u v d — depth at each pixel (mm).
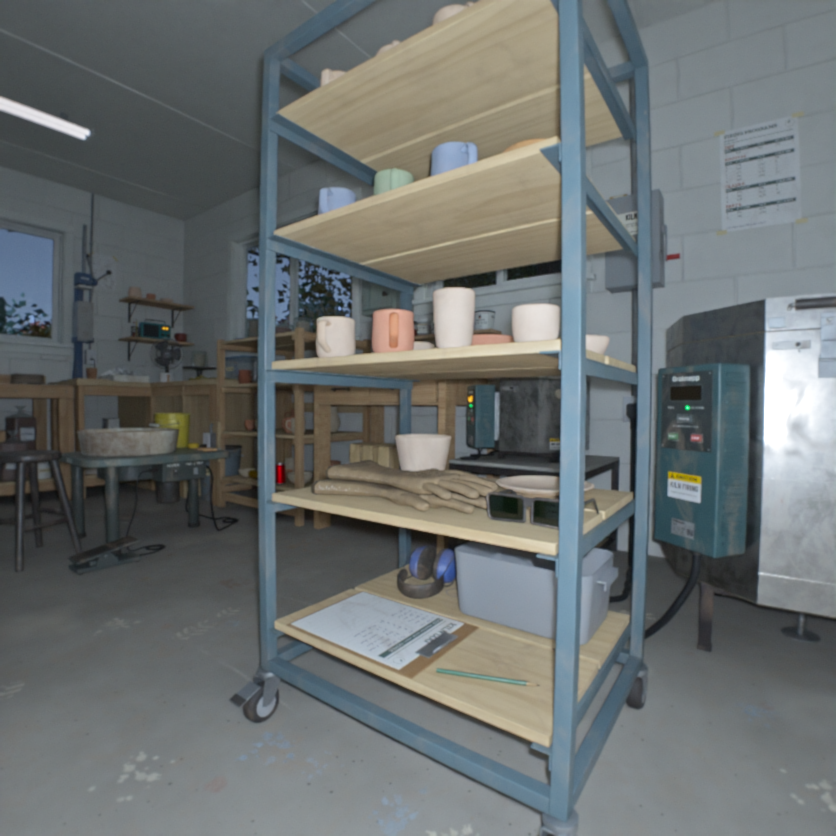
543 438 1888
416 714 1008
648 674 1154
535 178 702
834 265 1709
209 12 2019
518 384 1931
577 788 639
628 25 854
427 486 804
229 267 3990
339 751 890
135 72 2393
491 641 904
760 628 1381
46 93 2518
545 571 904
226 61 2341
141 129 2927
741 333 1138
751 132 1851
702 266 1977
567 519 604
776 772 808
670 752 877
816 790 758
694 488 1134
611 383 2211
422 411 2851
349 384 1159
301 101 912
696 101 1967
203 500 3294
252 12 2029
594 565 1040
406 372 1036
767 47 1803
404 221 878
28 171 3400
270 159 961
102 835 677
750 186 1862
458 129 997
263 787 794
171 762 844
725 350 1181
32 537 2279
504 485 976
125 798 753
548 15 684
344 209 845
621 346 2181
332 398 2458
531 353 651
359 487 938
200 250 4298
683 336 1305
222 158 3325
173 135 3011
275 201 974
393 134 1018
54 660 1173
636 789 788
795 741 886
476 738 931
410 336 916
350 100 899
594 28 2109
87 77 2409
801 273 1772
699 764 841
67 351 3700
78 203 3733
